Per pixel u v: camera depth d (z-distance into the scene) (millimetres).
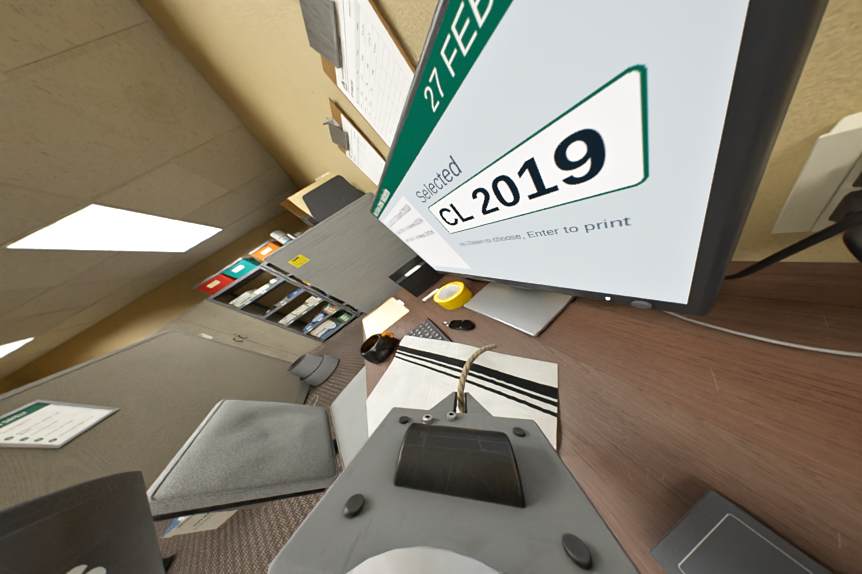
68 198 996
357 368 1778
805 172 136
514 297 395
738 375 160
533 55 77
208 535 1128
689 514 120
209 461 429
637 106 72
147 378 1211
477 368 297
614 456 162
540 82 82
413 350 435
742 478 125
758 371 156
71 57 646
